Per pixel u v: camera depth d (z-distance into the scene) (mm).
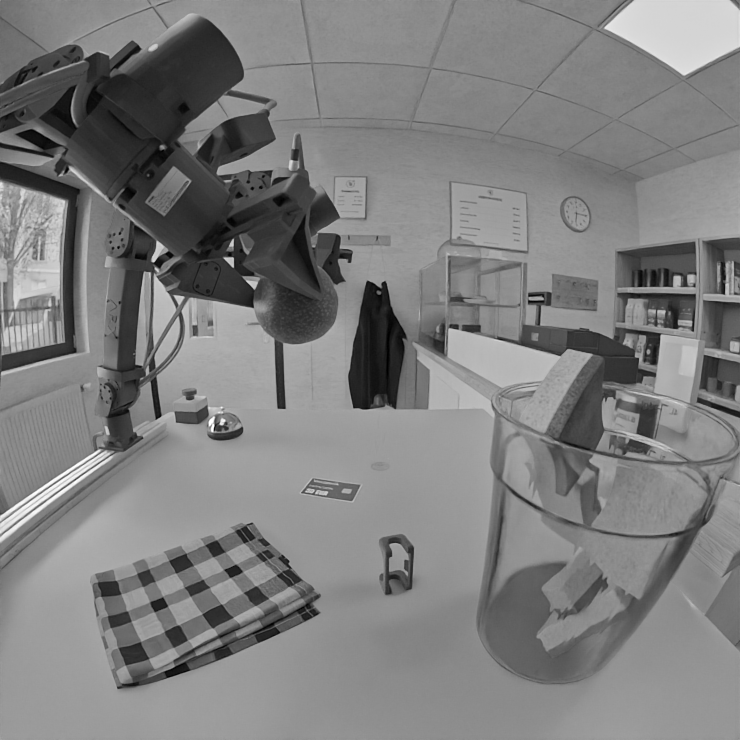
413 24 962
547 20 786
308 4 812
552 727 128
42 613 158
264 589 276
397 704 168
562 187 2205
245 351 2267
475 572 316
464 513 431
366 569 326
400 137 2053
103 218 1785
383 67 1311
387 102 1675
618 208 2267
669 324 1923
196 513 397
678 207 1804
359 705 166
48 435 1305
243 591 268
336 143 2028
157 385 2252
